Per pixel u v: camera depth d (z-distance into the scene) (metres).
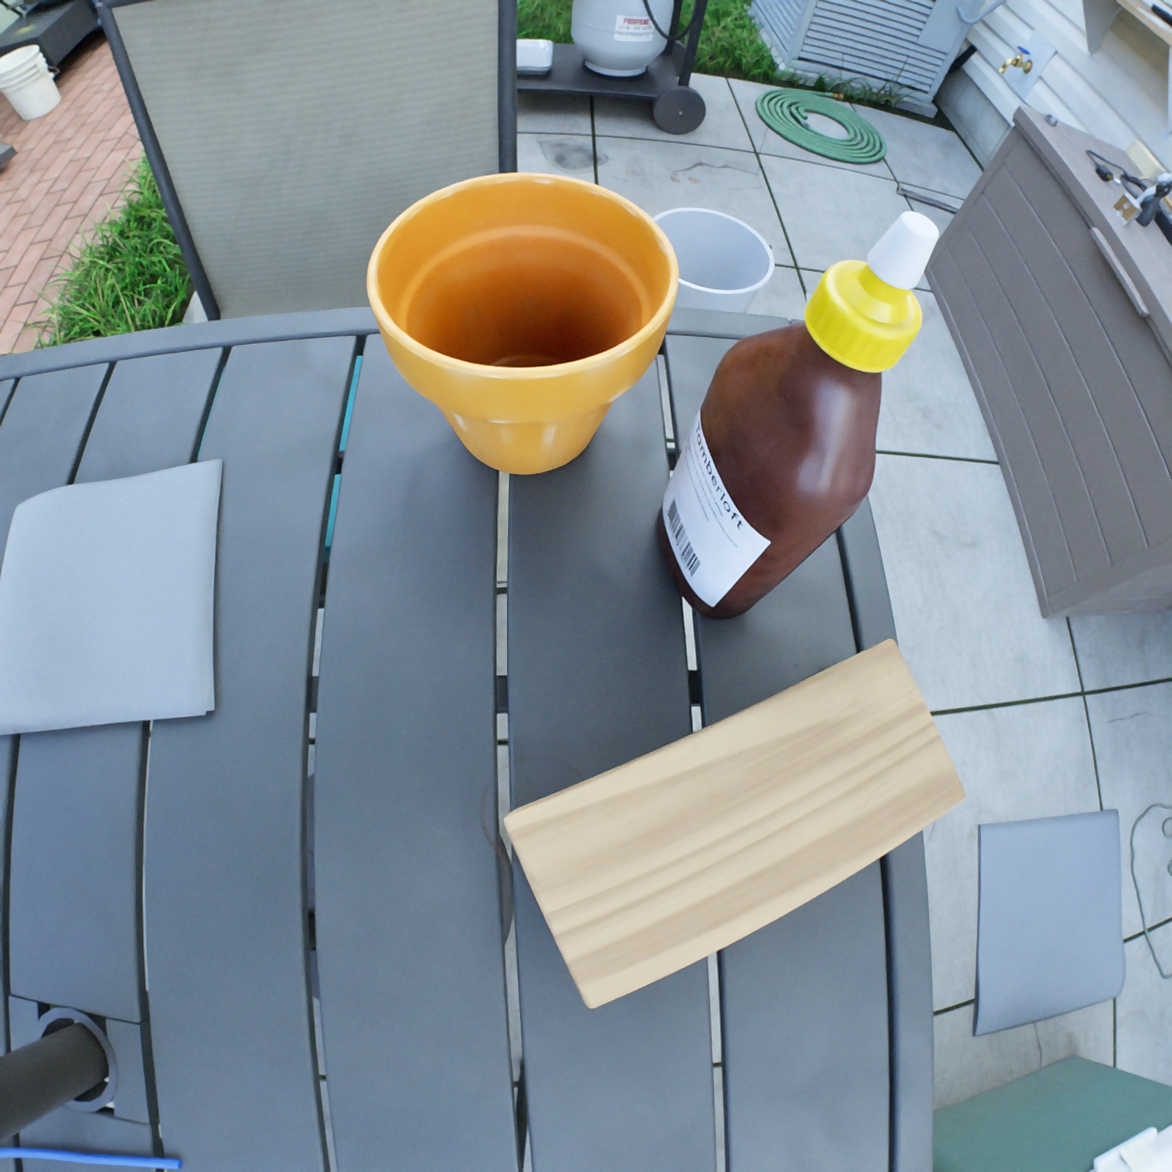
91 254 1.178
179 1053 0.221
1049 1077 0.814
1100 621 1.214
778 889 0.229
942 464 1.294
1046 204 1.026
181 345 0.357
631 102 1.683
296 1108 0.222
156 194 1.298
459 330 0.324
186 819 0.264
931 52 1.710
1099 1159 0.526
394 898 0.268
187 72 0.427
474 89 0.527
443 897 0.271
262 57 0.441
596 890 0.223
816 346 0.168
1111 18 1.092
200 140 0.495
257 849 0.266
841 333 0.154
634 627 0.328
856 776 0.248
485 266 0.302
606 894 0.223
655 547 0.345
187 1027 0.227
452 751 0.296
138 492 0.315
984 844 1.007
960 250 1.359
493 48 0.489
